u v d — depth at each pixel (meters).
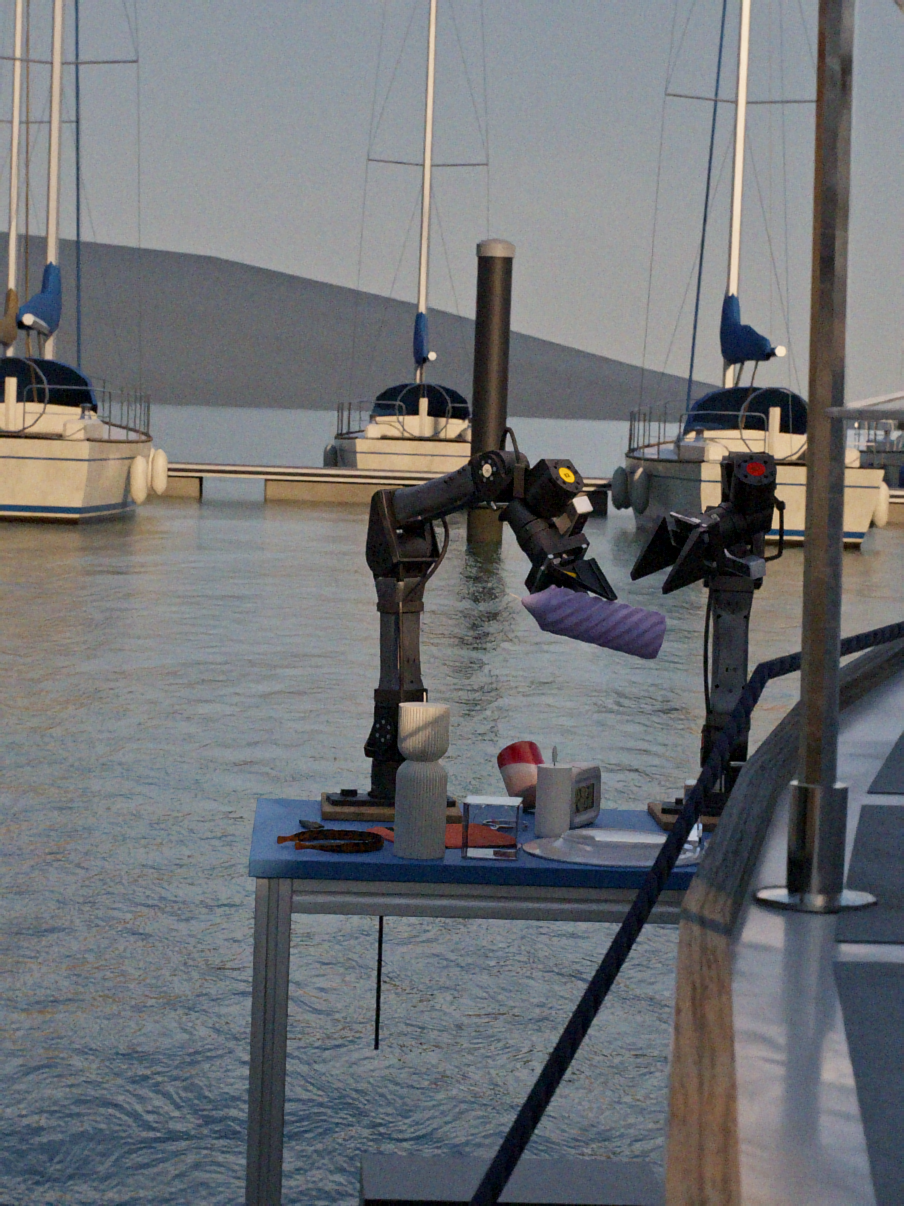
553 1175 4.281
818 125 1.815
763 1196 1.160
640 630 4.067
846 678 2.819
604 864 3.930
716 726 4.355
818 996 1.571
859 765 2.427
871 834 2.095
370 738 4.351
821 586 1.827
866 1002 1.553
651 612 4.089
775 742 2.374
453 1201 4.122
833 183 1.810
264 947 3.905
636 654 4.090
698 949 1.564
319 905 3.905
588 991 1.967
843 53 1.805
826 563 1.825
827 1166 1.211
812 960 1.676
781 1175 1.193
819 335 1.818
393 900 3.920
